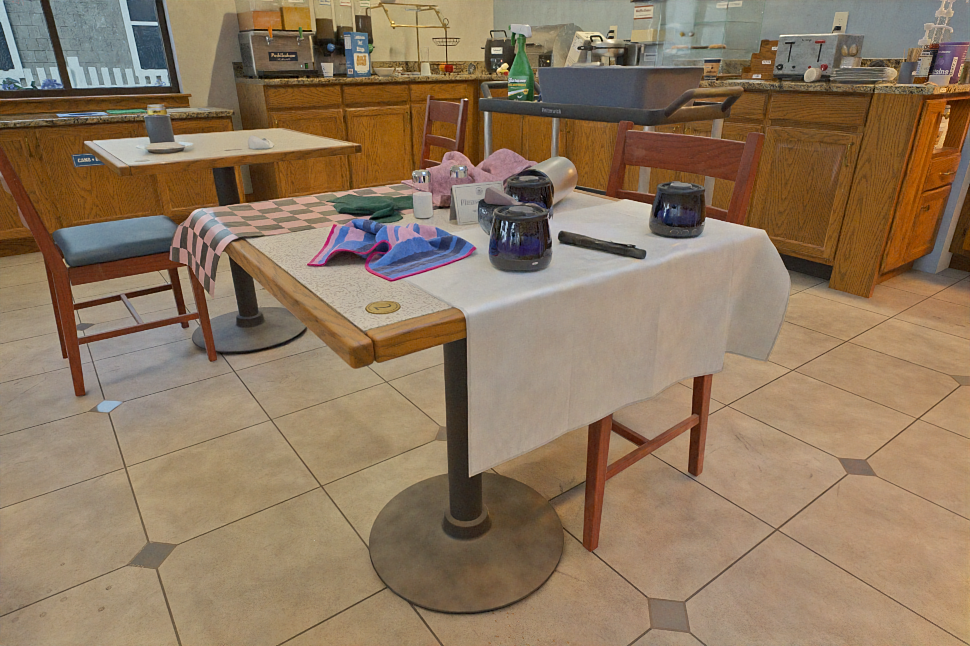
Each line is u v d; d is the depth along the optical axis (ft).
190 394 6.630
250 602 4.077
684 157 4.730
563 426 2.856
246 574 4.300
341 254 3.016
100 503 4.999
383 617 3.962
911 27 9.649
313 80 13.067
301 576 4.281
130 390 6.717
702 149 4.582
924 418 6.118
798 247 9.891
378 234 3.028
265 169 13.845
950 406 6.327
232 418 6.180
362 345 2.078
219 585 4.211
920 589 4.150
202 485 5.205
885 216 8.714
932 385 6.734
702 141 4.566
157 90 13.533
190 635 3.845
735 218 4.342
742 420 6.101
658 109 5.594
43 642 3.803
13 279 10.177
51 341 7.907
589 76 6.184
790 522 4.756
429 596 4.032
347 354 2.089
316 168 13.792
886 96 8.343
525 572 4.208
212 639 3.817
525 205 2.848
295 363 7.298
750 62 11.161
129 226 7.031
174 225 7.116
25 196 5.747
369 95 13.981
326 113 13.526
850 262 9.254
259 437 5.866
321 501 5.009
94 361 7.373
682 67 5.945
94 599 4.106
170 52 13.448
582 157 13.268
